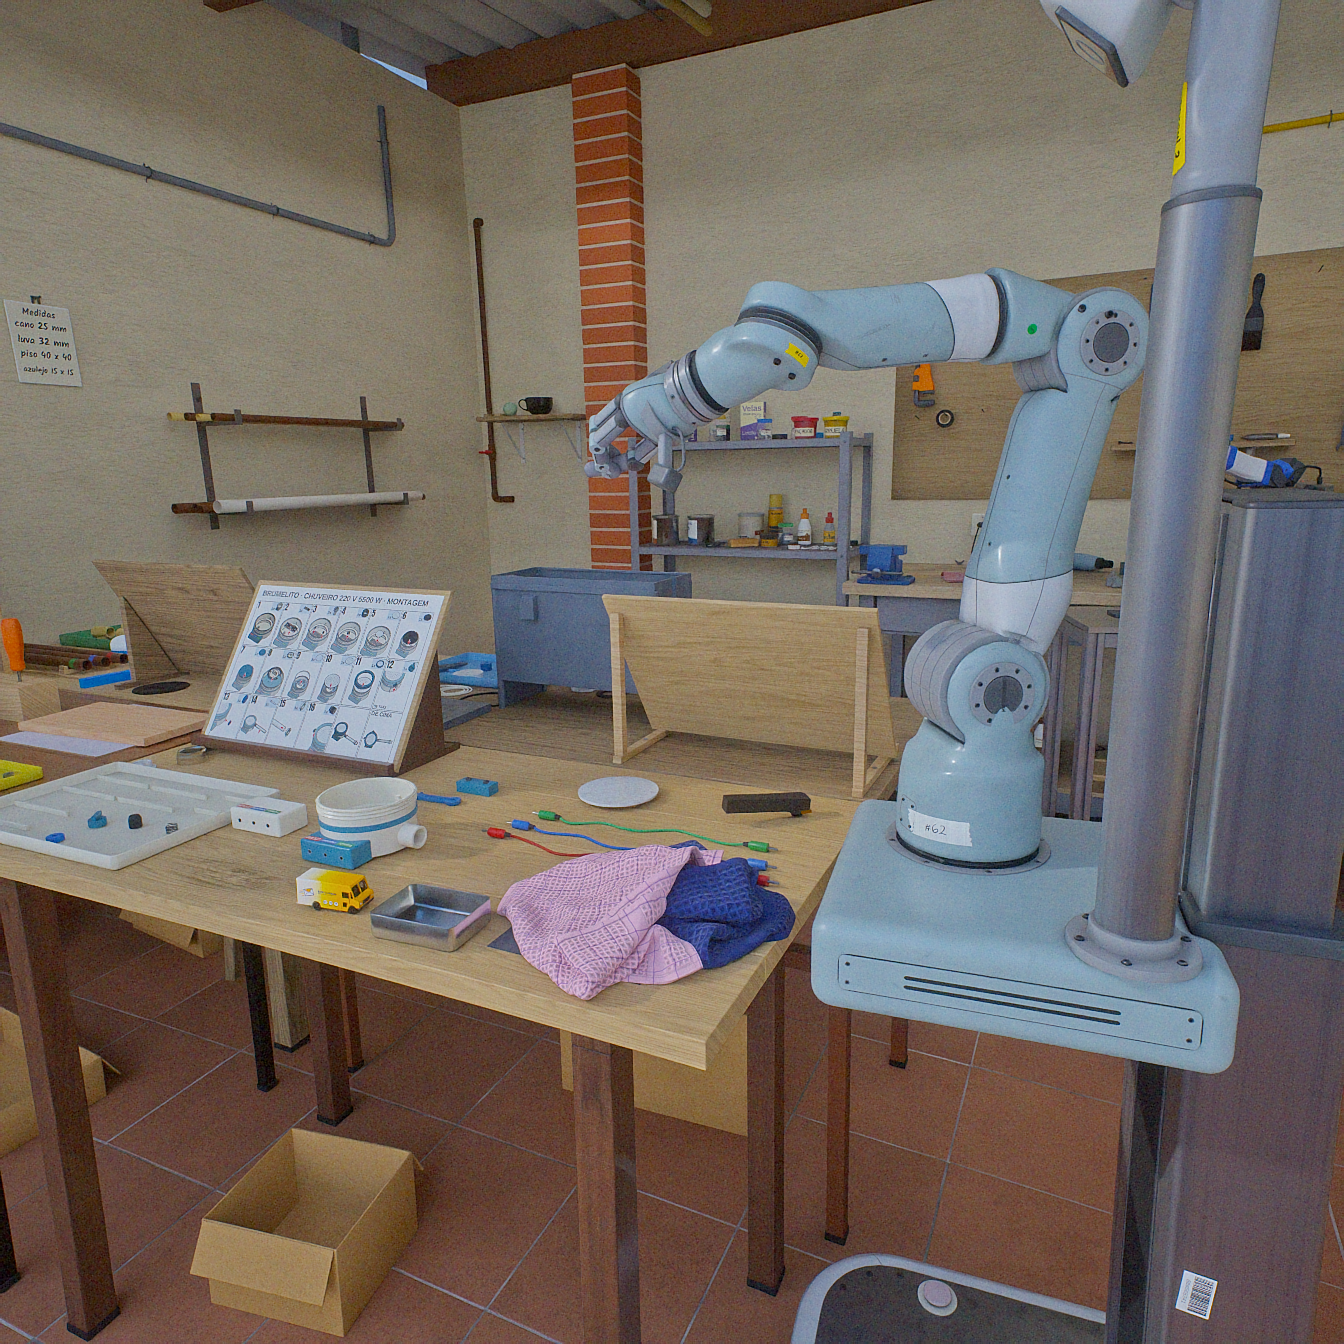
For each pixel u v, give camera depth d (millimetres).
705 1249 1550
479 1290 1487
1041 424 776
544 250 3946
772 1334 1405
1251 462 2439
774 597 3823
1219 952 692
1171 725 626
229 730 1606
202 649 2091
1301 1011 702
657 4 3527
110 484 2745
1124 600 635
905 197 3303
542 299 3998
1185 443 587
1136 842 649
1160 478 599
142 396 2812
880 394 3475
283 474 3289
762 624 1371
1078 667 3377
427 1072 2003
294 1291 1384
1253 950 703
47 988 1323
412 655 1510
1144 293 3045
